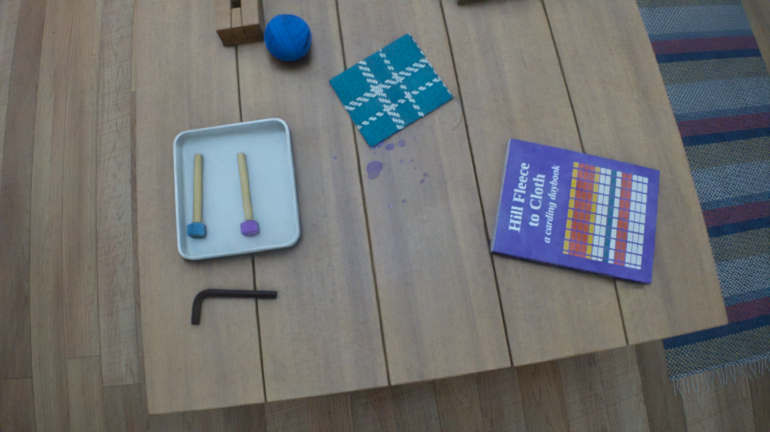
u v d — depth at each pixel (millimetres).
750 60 1508
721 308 615
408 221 646
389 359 607
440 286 627
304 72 697
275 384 602
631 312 616
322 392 599
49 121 1486
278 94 689
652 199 631
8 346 1328
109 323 1344
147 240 644
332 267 634
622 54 700
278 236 638
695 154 1433
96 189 1433
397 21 714
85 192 1430
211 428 1279
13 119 1491
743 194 1403
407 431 1274
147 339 615
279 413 1287
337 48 705
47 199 1428
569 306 619
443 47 703
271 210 646
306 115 682
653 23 1538
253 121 648
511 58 698
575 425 1270
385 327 616
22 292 1364
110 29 1559
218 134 666
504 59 698
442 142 671
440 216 647
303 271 633
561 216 627
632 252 616
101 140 1468
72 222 1410
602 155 664
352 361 607
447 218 647
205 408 596
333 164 665
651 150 665
